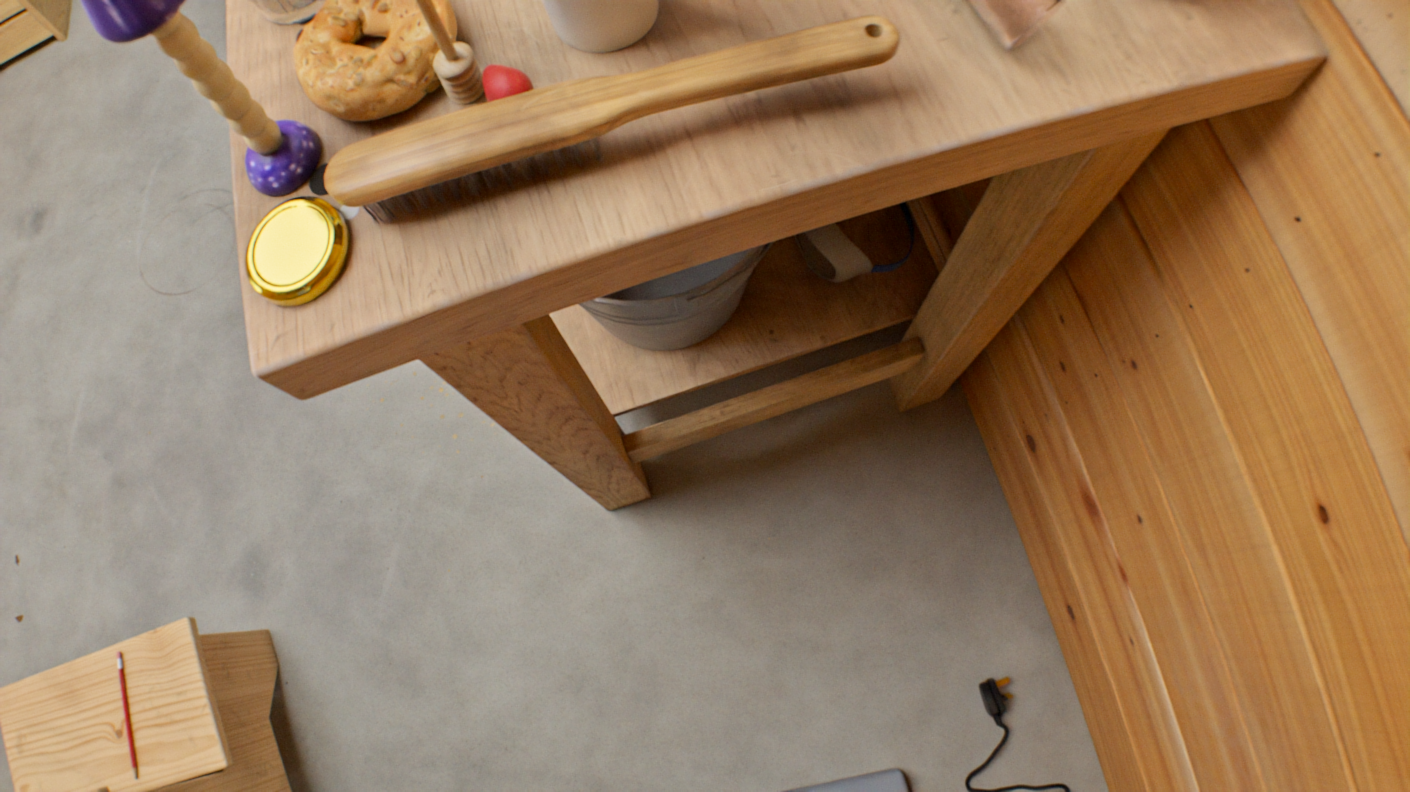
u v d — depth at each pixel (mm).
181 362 1290
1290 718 606
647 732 1120
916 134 371
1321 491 517
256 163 360
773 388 1014
